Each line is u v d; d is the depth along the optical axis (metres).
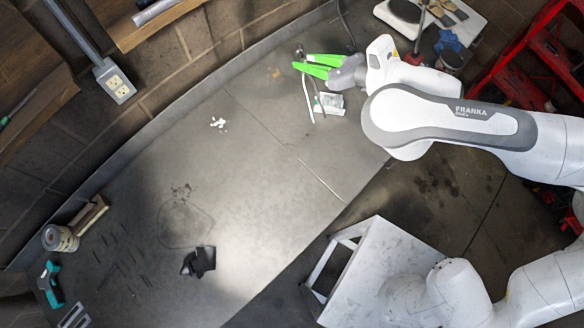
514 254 1.580
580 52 1.046
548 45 1.106
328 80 0.501
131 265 0.687
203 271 0.652
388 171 1.777
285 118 0.867
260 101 0.886
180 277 0.686
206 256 0.684
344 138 0.850
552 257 0.295
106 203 0.717
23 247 0.611
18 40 0.296
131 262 0.690
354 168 0.816
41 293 0.623
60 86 0.379
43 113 0.357
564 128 0.243
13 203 0.500
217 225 0.743
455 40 0.988
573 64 1.102
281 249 0.727
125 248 0.703
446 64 0.906
